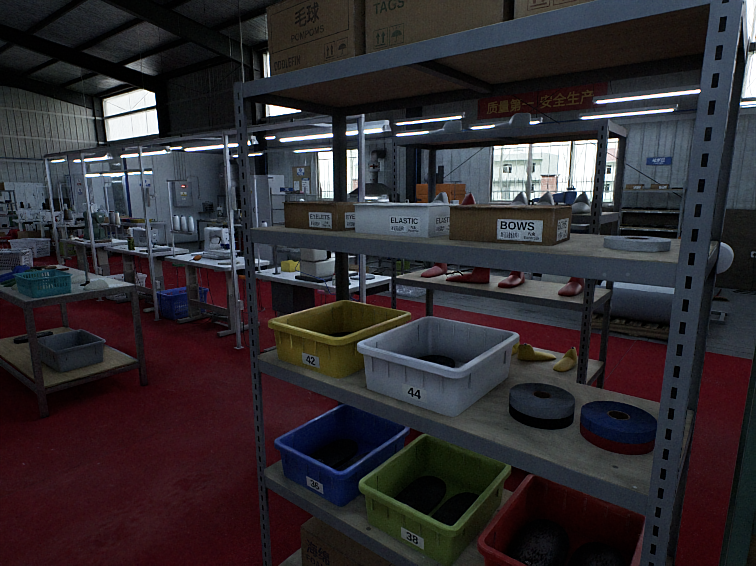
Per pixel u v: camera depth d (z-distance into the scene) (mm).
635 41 954
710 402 3313
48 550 1958
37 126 17840
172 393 3474
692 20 836
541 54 1044
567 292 2416
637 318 4852
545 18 817
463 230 1084
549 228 974
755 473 855
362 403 1250
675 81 7270
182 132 15867
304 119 3462
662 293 4752
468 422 1101
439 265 3039
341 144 1735
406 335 1436
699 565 1875
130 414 3149
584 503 1300
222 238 4948
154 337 4803
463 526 1188
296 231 1342
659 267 769
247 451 2699
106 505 2238
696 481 2415
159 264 5825
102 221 6922
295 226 1452
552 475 944
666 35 917
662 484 816
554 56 1060
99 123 19466
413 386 1179
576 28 790
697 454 2661
